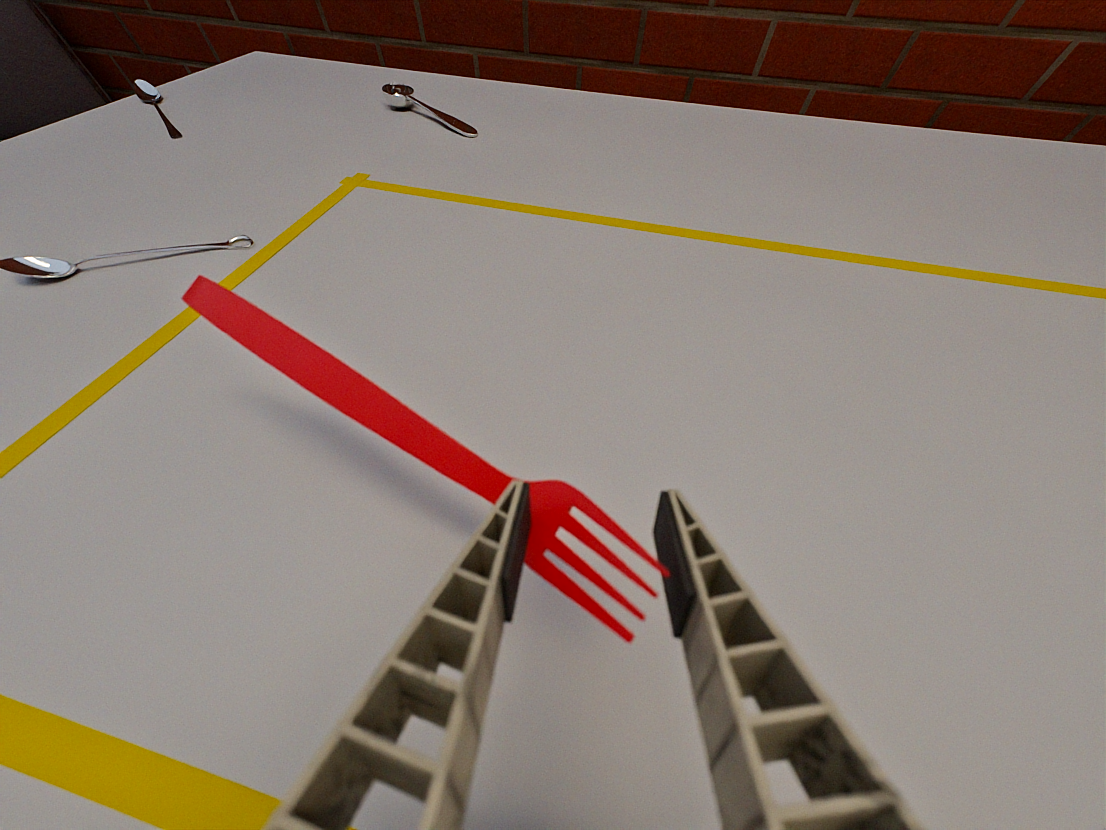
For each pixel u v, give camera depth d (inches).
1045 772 5.00
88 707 5.14
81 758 4.85
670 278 10.94
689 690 5.39
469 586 2.98
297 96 18.61
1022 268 11.60
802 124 18.11
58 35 33.36
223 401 8.07
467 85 20.25
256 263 10.84
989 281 11.17
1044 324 10.13
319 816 1.98
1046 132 24.30
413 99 17.23
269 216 12.31
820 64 24.21
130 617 5.75
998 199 14.13
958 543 6.70
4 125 34.76
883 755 5.05
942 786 4.89
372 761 2.16
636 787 4.80
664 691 5.37
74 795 4.67
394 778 2.22
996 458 7.72
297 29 29.63
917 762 5.02
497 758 4.93
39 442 7.39
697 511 6.91
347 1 27.49
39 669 5.37
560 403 8.25
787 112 26.43
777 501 7.06
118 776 4.76
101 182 13.25
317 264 10.91
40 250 10.92
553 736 5.06
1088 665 5.70
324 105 18.03
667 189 14.07
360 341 9.19
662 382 8.67
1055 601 6.20
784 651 2.44
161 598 5.90
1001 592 6.25
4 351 8.71
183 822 4.55
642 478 7.27
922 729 5.21
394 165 14.65
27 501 6.73
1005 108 23.88
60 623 5.69
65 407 7.87
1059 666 5.68
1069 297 10.82
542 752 4.97
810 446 7.77
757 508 6.97
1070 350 9.58
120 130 15.74
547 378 8.66
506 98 19.26
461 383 8.51
